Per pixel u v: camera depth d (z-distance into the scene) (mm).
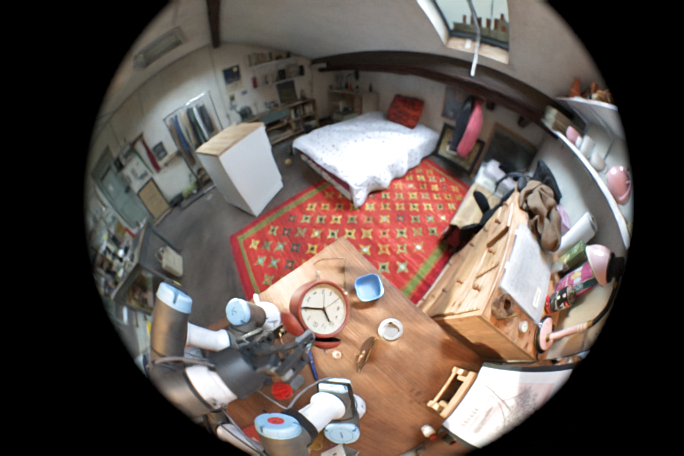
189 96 1308
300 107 2900
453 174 2211
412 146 1981
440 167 2316
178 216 1681
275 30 1111
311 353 384
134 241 499
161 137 1213
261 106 2492
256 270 1271
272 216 1718
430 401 217
